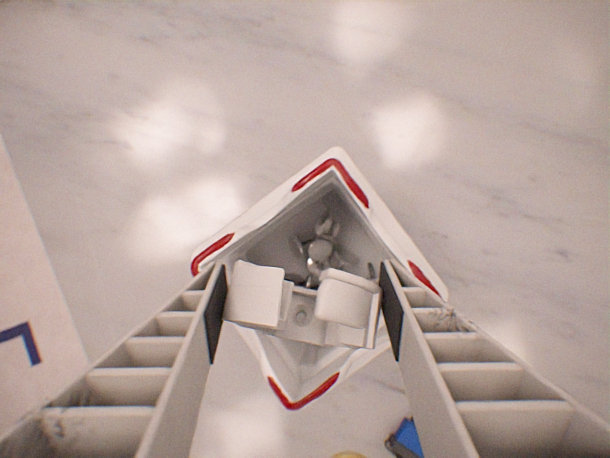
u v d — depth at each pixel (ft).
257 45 1.812
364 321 0.420
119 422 0.269
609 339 1.666
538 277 1.694
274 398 1.767
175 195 1.824
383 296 0.453
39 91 1.887
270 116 1.799
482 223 1.717
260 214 1.138
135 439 0.276
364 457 1.723
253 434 1.770
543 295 1.691
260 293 0.401
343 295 0.406
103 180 1.852
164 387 0.287
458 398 0.312
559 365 1.679
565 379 1.676
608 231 1.677
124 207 1.841
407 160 1.748
